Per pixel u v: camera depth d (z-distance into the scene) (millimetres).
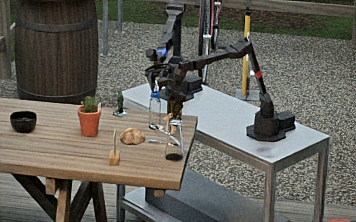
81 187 4428
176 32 4734
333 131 6473
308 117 6702
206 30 7454
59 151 3889
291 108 6869
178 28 4725
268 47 8313
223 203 4724
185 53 8037
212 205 4698
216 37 8316
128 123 4218
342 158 6034
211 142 4360
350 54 8222
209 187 4894
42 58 6040
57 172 3733
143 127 4180
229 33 8684
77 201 4288
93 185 4486
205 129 4415
